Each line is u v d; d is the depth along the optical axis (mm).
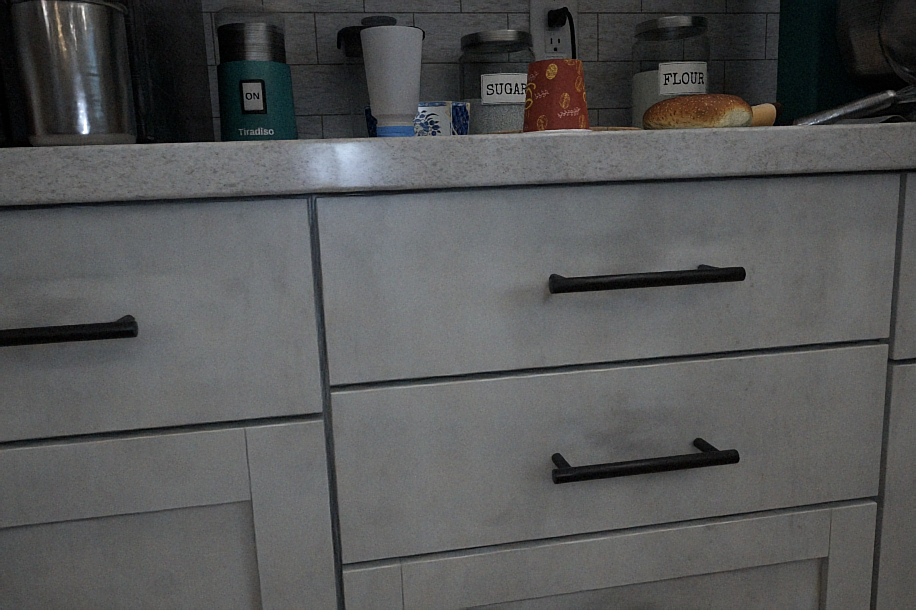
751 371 605
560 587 607
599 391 583
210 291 515
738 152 552
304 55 1076
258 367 530
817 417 625
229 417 533
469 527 583
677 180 586
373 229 529
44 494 518
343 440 551
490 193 540
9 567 530
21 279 491
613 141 533
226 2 1045
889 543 661
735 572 646
